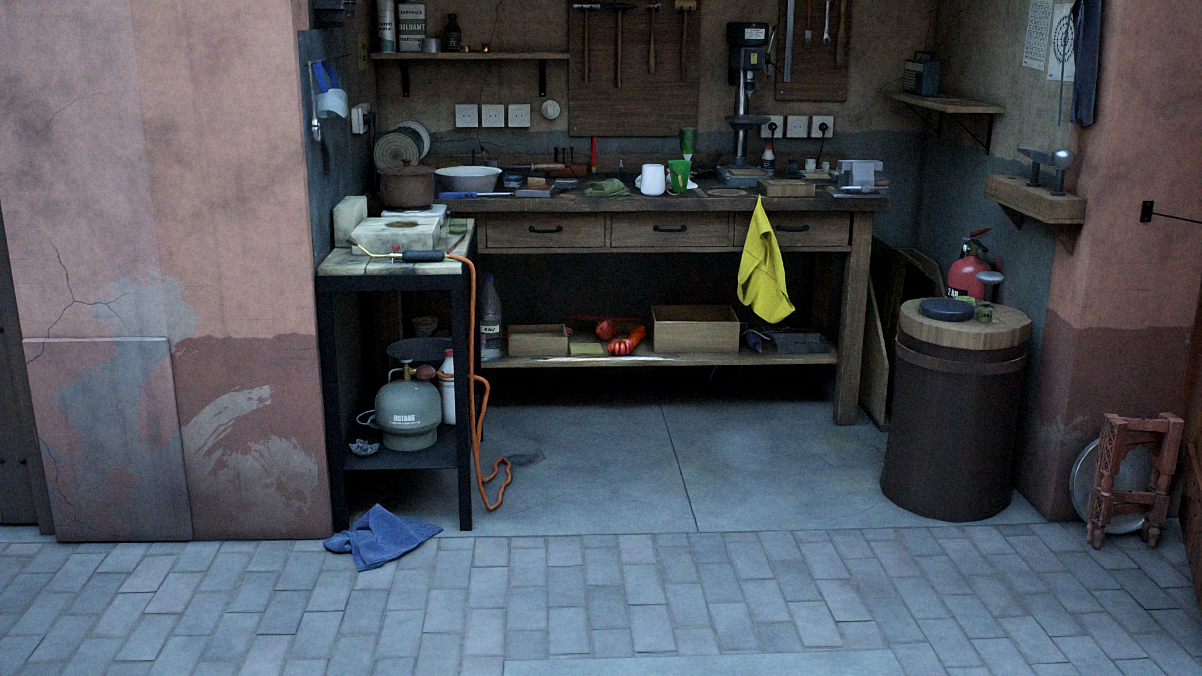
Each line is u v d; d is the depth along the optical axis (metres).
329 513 3.001
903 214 4.208
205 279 2.774
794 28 3.946
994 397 3.042
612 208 3.533
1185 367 3.002
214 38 2.590
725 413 3.980
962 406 3.041
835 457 3.592
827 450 3.649
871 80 4.038
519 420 3.902
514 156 4.033
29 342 2.789
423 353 3.565
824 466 3.521
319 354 2.889
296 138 2.675
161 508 2.956
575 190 3.672
